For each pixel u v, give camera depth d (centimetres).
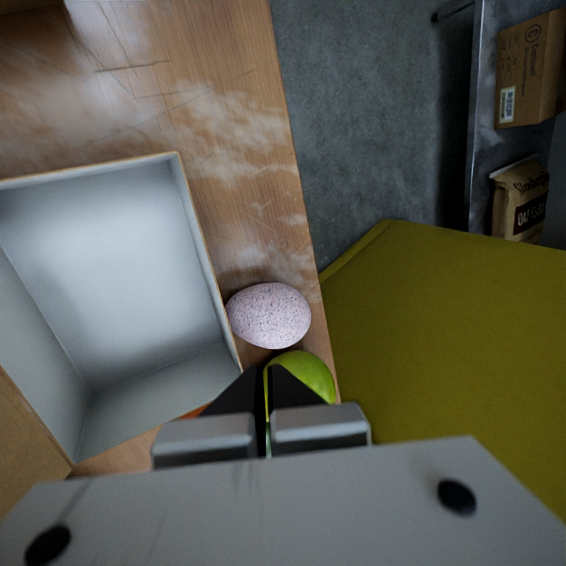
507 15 112.2
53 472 16.8
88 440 19.6
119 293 22.2
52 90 17.2
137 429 19.8
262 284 24.5
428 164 149.2
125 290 22.3
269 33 21.1
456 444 6.4
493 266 92.8
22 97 16.8
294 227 27.0
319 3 103.6
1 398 14.7
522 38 107.2
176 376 24.2
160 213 21.7
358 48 114.7
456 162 157.2
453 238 110.8
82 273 20.8
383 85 124.3
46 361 18.9
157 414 20.7
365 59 117.3
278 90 22.6
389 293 107.4
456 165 157.9
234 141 22.4
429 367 80.1
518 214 137.0
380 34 116.7
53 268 19.9
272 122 23.1
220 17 19.5
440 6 124.0
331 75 113.5
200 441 7.1
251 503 5.4
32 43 16.3
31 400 16.1
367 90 121.9
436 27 126.3
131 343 23.8
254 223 25.2
